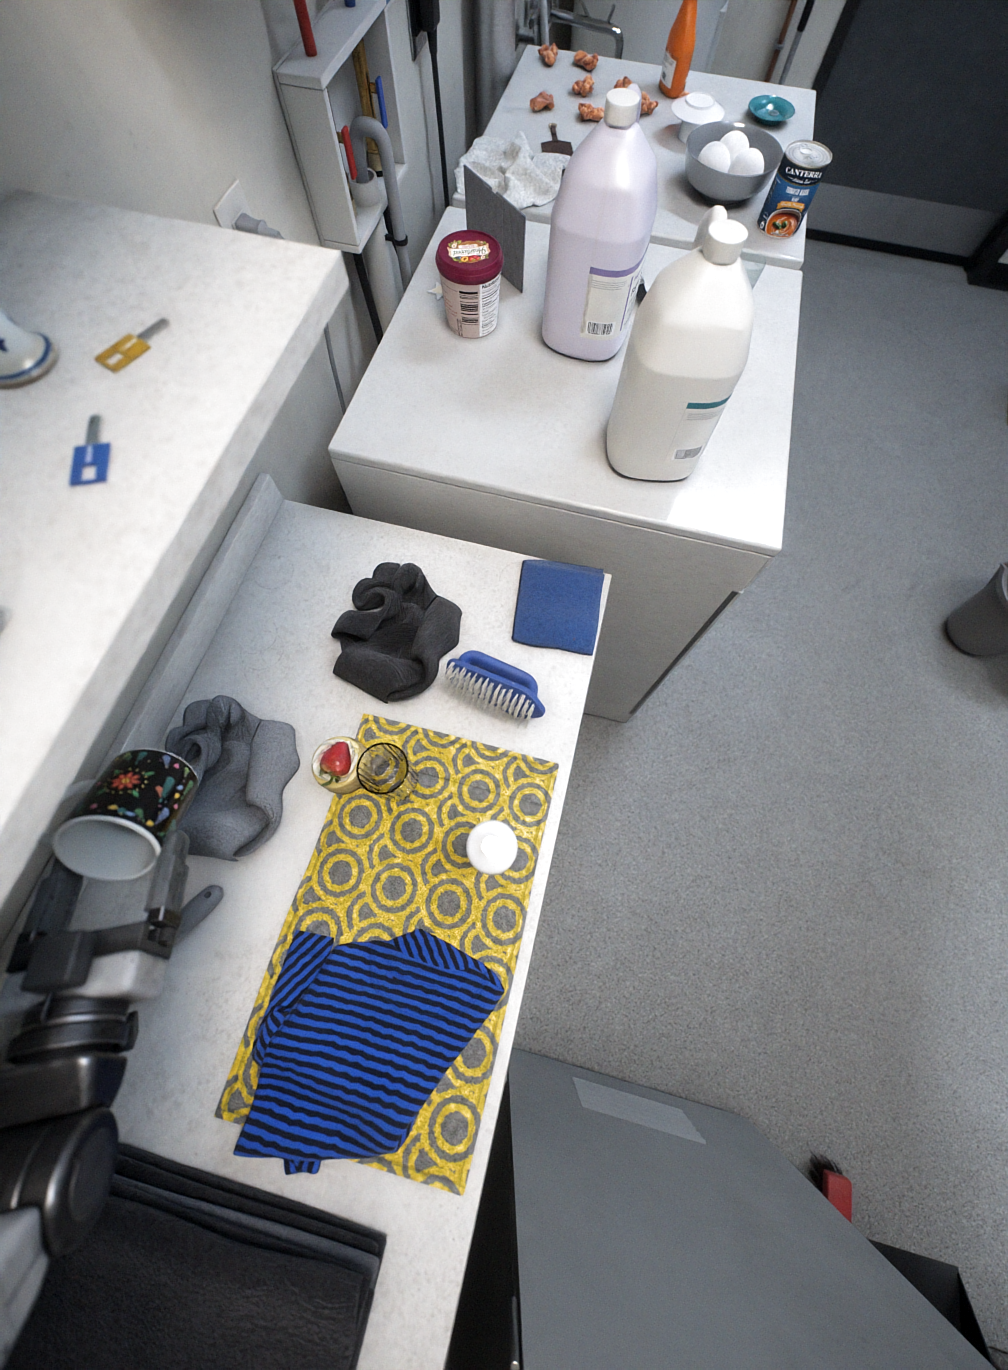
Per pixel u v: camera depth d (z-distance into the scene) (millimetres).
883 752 1675
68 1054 345
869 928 1488
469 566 843
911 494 2056
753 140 1050
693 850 1555
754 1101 1336
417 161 1096
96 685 282
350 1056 582
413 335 904
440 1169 564
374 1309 526
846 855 1559
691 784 1625
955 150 2225
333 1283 465
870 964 1455
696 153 1064
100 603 293
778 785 1630
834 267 2552
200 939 642
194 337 370
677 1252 705
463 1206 556
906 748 1682
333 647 787
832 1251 810
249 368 360
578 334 845
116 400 347
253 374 358
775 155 1025
